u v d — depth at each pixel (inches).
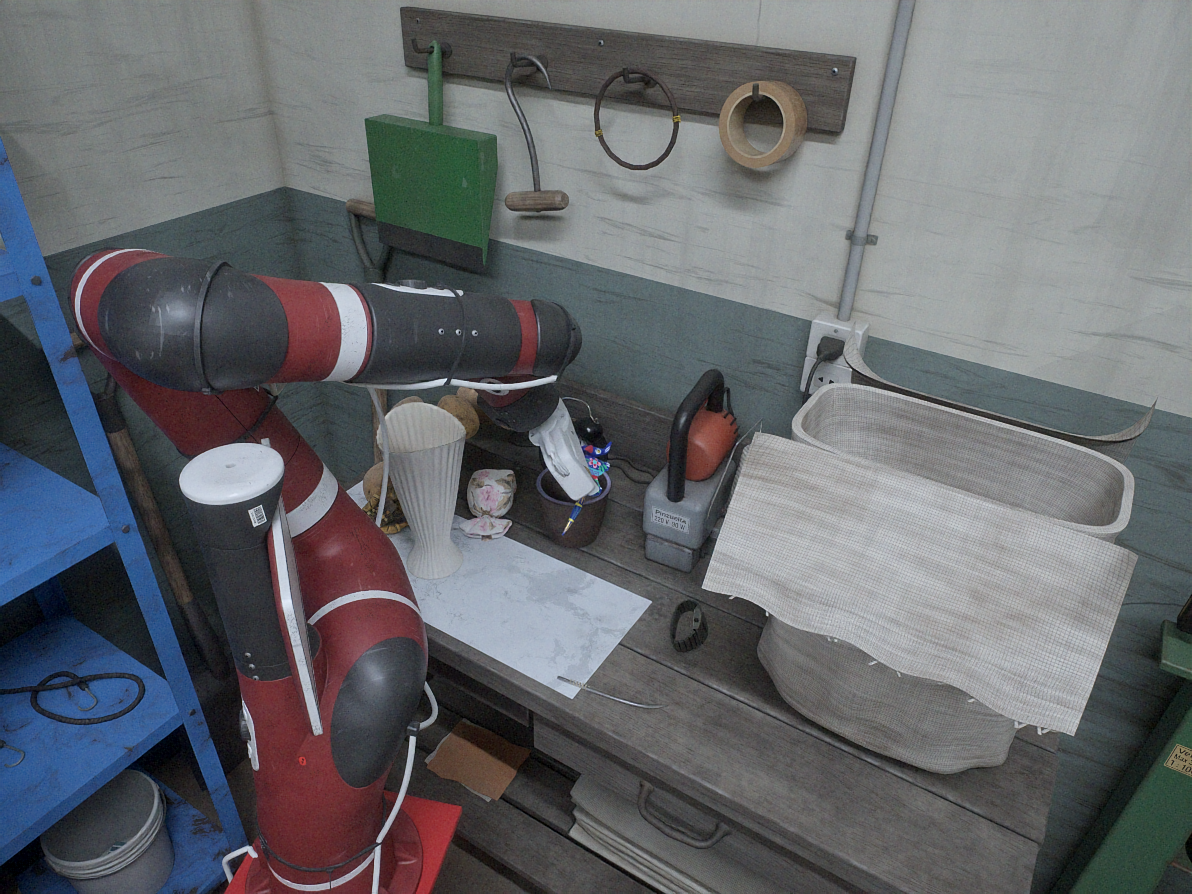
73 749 53.17
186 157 61.35
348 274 70.22
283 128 66.34
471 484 55.08
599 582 50.58
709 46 44.91
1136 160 37.99
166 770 77.06
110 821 64.92
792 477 34.62
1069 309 42.27
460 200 54.84
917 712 37.57
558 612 48.38
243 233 67.39
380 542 39.10
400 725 33.59
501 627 47.28
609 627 47.50
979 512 32.21
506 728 69.99
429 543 49.68
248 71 63.41
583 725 42.50
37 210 53.93
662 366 57.34
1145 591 46.78
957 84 40.36
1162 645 42.45
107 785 63.42
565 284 58.54
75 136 54.50
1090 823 55.88
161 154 59.70
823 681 39.96
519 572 51.13
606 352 59.38
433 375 32.39
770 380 53.34
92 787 51.75
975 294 44.34
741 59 44.34
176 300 24.91
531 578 50.72
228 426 33.28
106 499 46.36
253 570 28.30
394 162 56.39
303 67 62.25
